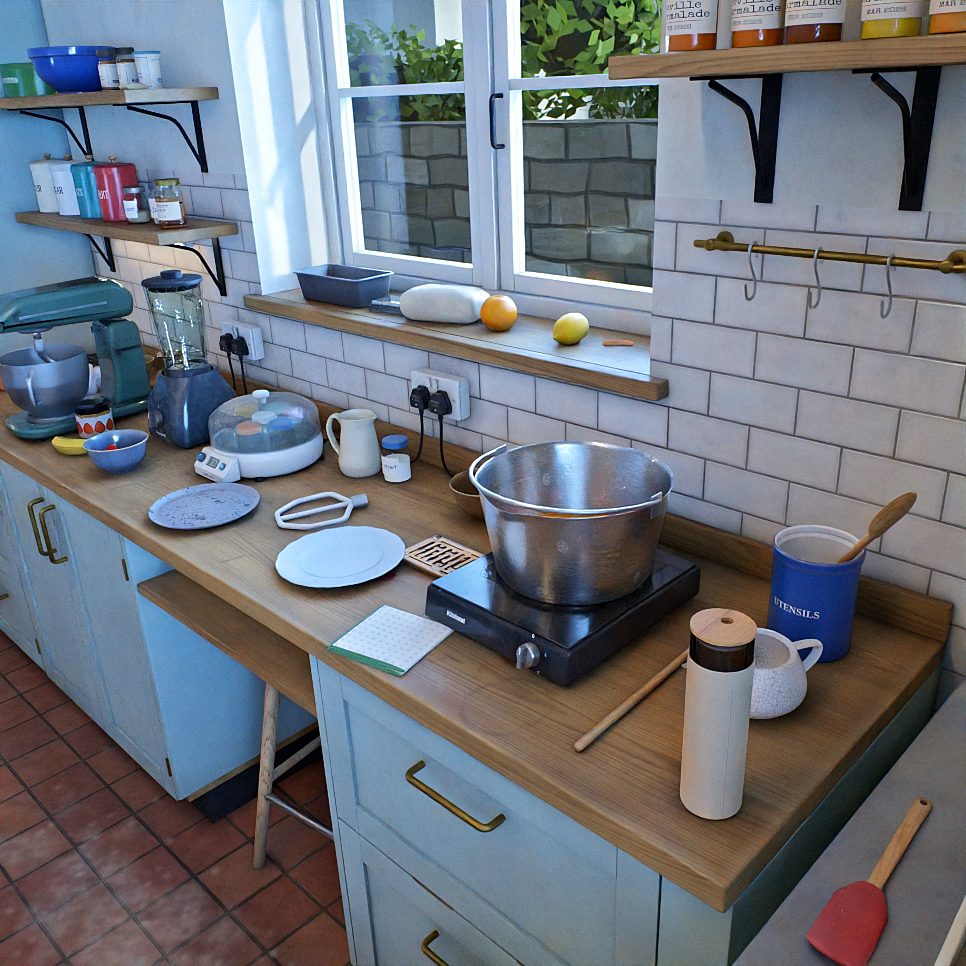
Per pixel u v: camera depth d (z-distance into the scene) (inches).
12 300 86.64
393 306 82.07
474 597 54.28
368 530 67.56
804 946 34.53
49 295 88.37
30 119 109.27
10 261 111.63
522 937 50.85
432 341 74.65
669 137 55.55
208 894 82.48
